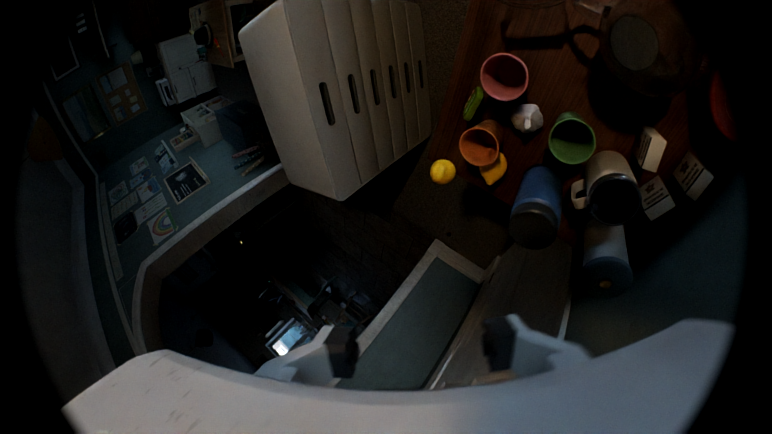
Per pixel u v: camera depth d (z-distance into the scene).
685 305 0.164
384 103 1.008
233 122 2.202
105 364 0.894
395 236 2.460
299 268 4.791
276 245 6.515
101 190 1.958
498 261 1.703
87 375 0.678
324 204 3.008
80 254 1.339
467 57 0.360
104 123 1.911
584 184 0.330
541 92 0.320
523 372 0.068
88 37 1.057
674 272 0.211
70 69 1.064
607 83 0.236
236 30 1.885
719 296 0.107
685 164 0.187
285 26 0.540
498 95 0.313
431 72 1.199
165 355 0.053
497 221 1.561
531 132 0.375
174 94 2.433
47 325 0.543
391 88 1.007
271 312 6.239
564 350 0.054
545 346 0.060
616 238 0.284
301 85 0.669
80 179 1.874
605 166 0.256
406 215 2.146
